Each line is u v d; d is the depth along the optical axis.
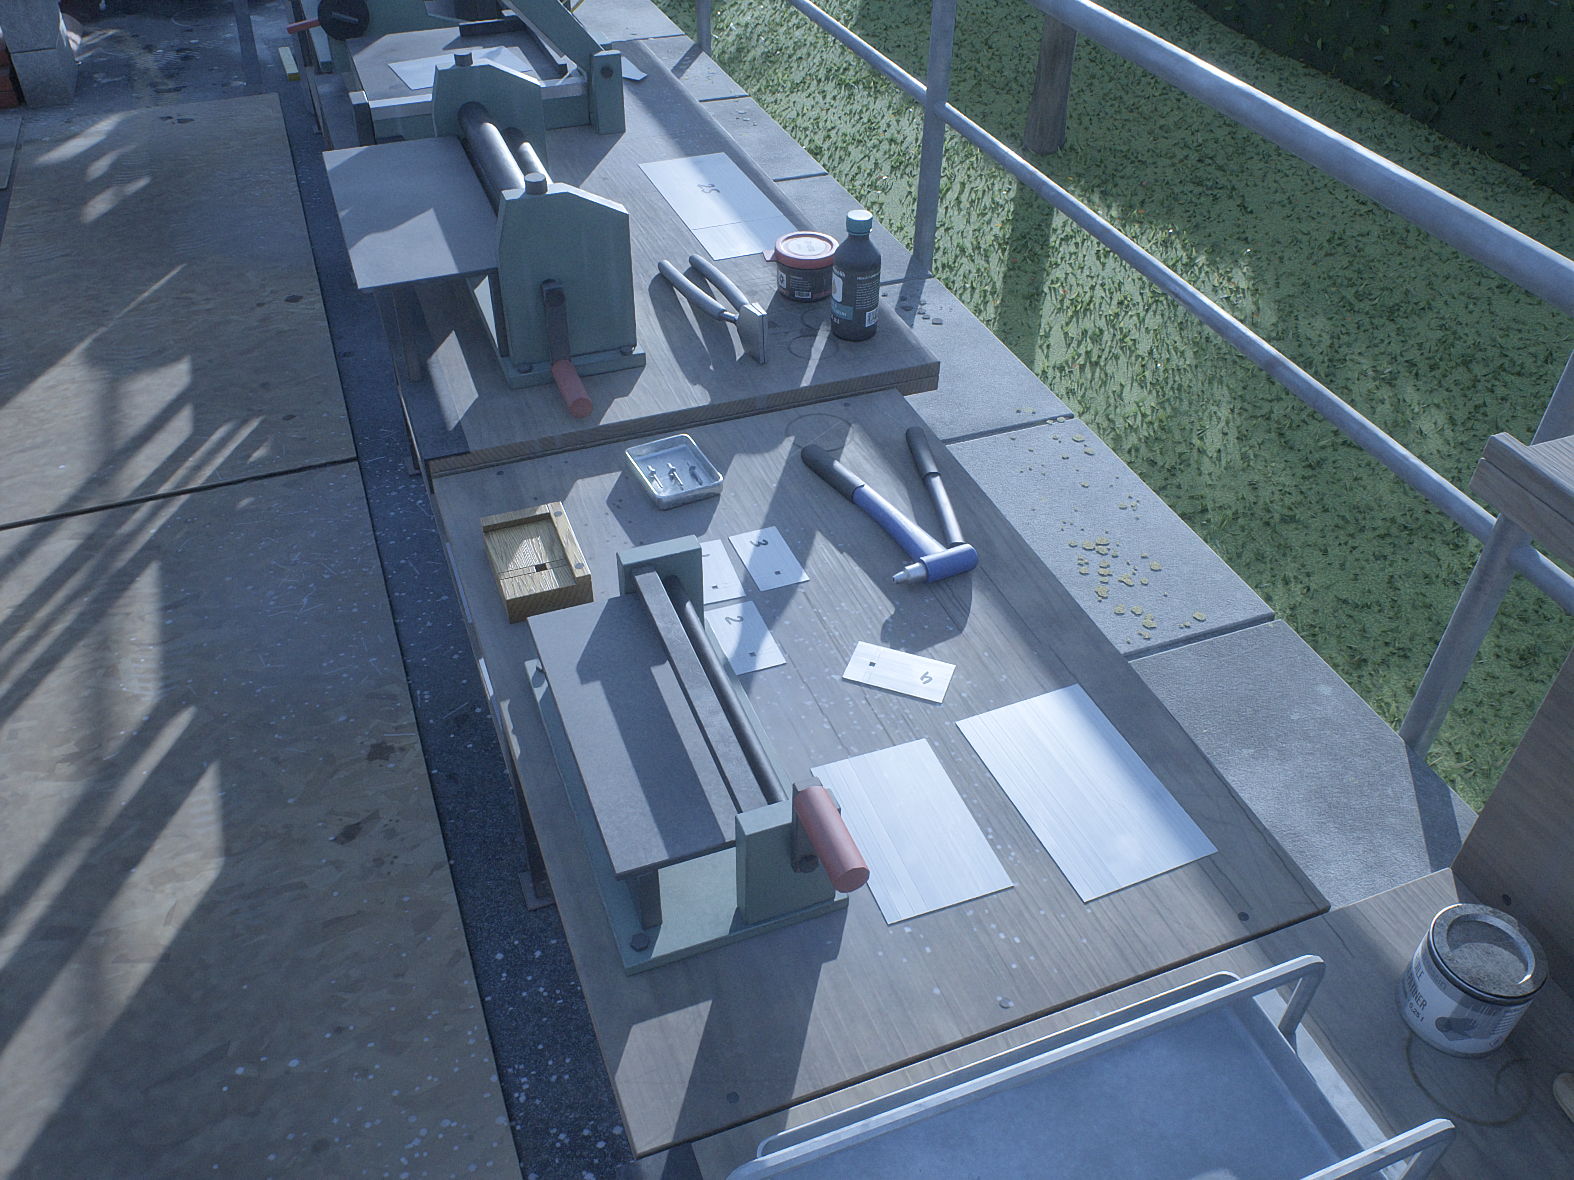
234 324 3.205
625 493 1.335
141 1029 1.718
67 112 4.365
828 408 1.466
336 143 2.007
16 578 2.438
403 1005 1.756
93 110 4.379
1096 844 0.991
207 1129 1.613
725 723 0.936
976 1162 0.795
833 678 1.129
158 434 2.822
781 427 1.435
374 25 2.309
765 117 2.994
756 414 1.463
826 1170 0.790
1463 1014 0.829
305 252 3.518
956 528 1.266
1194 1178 0.788
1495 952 0.838
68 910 1.862
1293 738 1.492
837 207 2.610
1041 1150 0.801
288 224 3.655
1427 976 0.845
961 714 1.098
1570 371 1.185
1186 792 1.034
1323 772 1.452
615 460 1.381
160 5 5.330
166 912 1.864
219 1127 1.615
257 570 2.467
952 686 1.124
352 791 2.047
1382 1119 0.821
